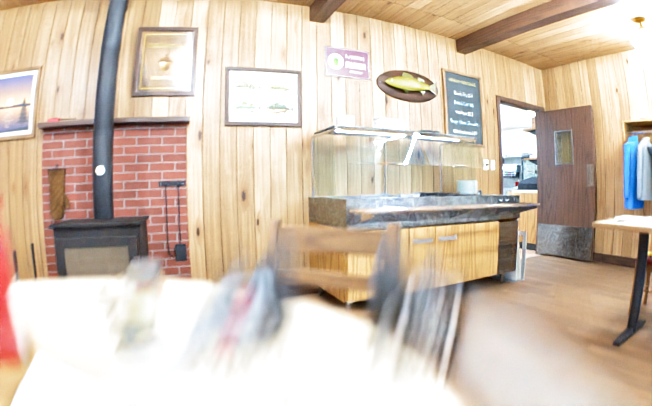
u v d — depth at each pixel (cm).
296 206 317.5
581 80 389.0
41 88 223.5
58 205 232.3
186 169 276.2
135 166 259.7
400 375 35.9
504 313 250.5
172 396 30.5
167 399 29.8
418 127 363.4
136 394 6.1
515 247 325.5
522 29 296.0
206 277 290.1
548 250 446.8
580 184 396.6
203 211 286.7
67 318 47.4
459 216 291.2
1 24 196.2
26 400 21.2
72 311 50.8
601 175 378.7
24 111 217.8
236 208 297.1
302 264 322.5
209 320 10.1
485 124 402.3
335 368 38.1
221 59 283.6
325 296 318.2
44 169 228.6
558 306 250.5
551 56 389.6
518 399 6.5
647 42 225.4
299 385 34.4
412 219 272.3
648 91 298.1
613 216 364.5
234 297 10.6
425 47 363.4
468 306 274.2
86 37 234.9
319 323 52.3
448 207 254.4
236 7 284.0
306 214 321.4
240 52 289.1
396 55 349.4
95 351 37.8
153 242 268.7
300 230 106.3
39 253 232.1
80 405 25.8
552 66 425.6
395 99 350.9
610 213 368.7
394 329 11.4
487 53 401.7
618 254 357.4
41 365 23.1
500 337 208.5
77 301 56.3
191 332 9.4
